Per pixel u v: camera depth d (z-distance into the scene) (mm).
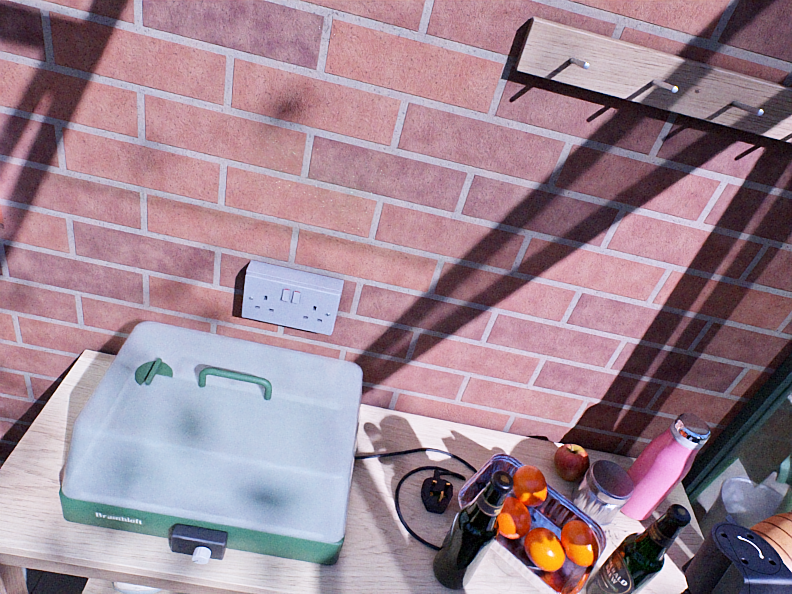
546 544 869
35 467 839
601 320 946
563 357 998
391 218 853
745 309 920
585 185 808
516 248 873
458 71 725
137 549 783
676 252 865
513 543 923
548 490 968
